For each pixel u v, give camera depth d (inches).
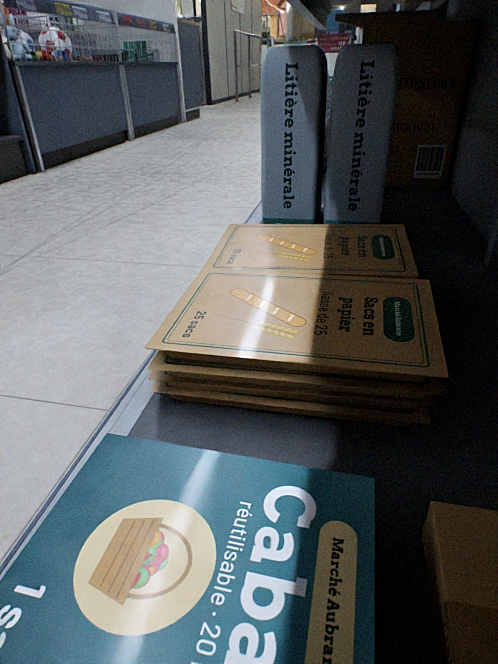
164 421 18.71
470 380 20.56
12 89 86.44
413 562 13.14
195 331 18.84
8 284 45.53
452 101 46.39
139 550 11.38
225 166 96.49
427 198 48.04
